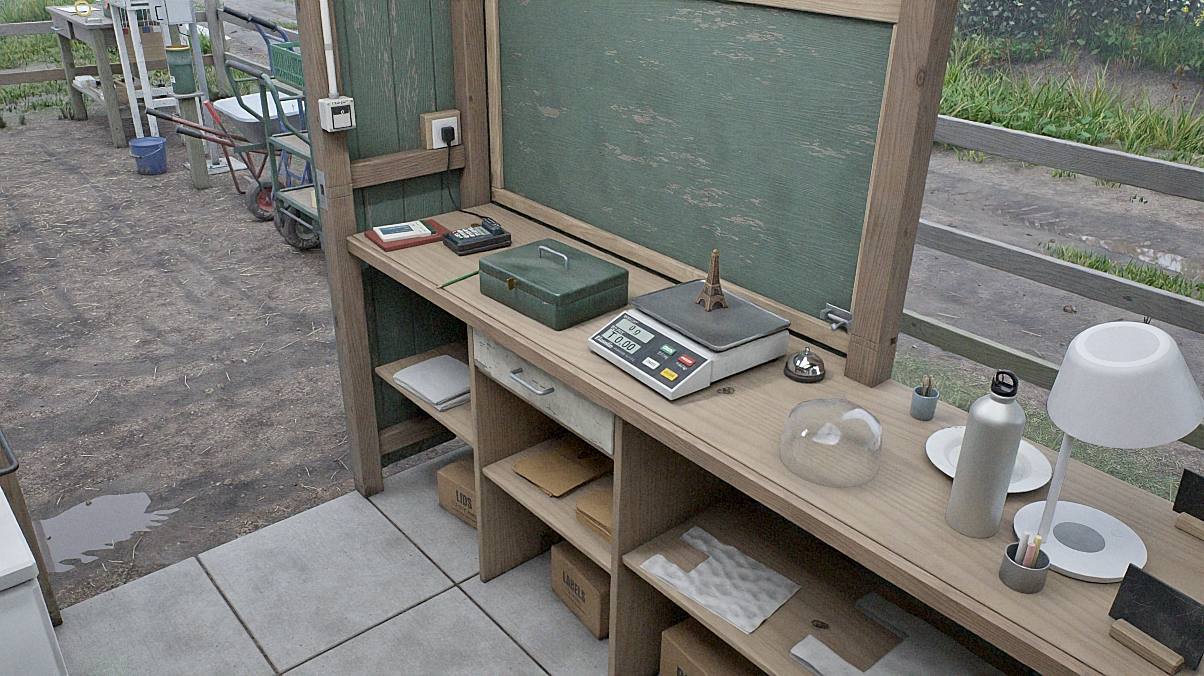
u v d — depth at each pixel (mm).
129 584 2639
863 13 1751
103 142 6884
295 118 5391
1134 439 1264
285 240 5127
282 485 3087
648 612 2246
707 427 1752
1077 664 1236
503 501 2597
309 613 2550
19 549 1496
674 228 2343
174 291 4484
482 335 2269
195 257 4884
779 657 1825
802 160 1979
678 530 2175
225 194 5836
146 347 3957
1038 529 1466
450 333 3103
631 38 2271
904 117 1672
